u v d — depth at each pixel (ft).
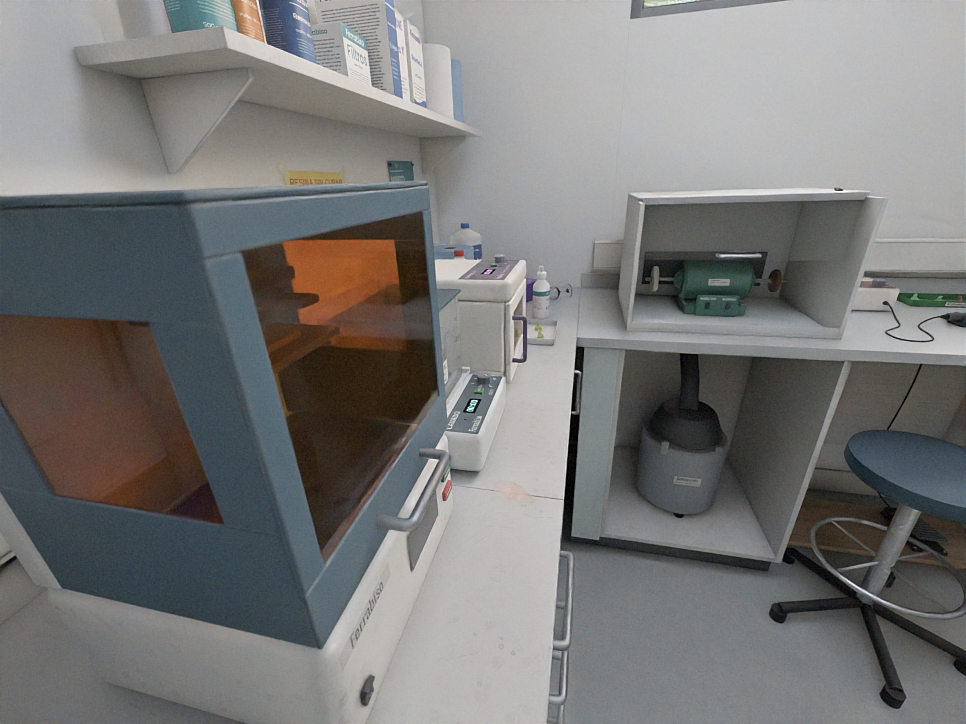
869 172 4.612
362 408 1.057
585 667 4.074
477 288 2.838
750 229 4.713
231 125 2.428
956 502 3.178
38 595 1.639
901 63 4.211
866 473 3.604
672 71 4.645
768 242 4.725
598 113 4.960
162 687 1.215
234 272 0.637
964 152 4.372
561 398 2.942
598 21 4.616
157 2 1.982
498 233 5.788
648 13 4.644
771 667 4.019
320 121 3.217
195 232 0.571
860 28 4.176
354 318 0.992
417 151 5.048
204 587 0.942
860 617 4.433
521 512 1.956
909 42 4.139
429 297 1.472
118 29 1.829
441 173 5.639
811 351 3.615
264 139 2.678
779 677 3.938
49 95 1.612
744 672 3.987
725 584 4.835
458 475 2.216
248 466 0.741
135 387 0.729
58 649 1.447
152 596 1.014
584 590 4.826
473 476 2.205
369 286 1.053
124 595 1.045
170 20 1.764
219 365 0.659
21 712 1.276
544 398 2.950
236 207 0.633
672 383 6.045
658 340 3.886
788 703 3.746
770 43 4.371
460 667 1.346
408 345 1.317
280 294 1.144
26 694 1.321
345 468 0.995
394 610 1.324
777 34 4.331
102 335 0.696
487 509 1.982
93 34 1.740
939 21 4.037
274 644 0.989
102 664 1.246
